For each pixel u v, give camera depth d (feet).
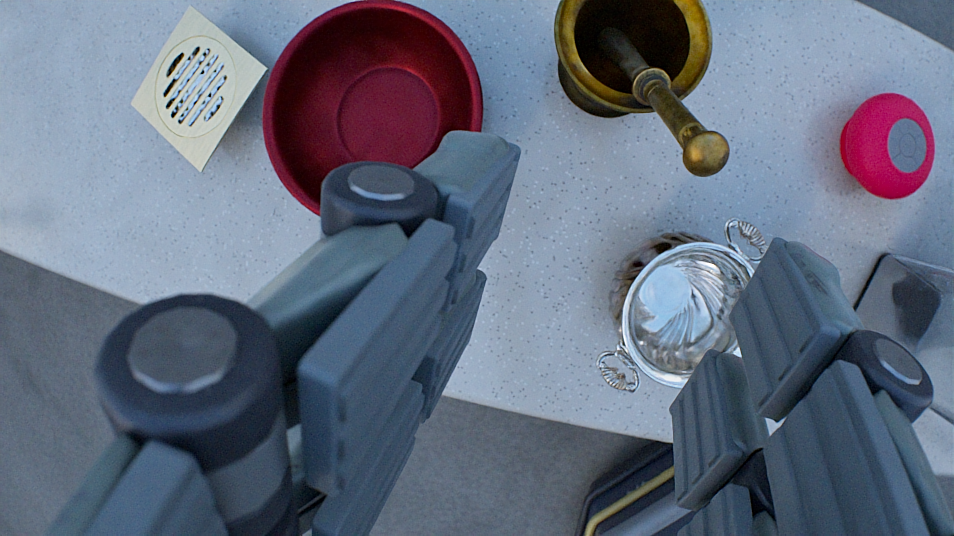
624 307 0.962
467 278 0.249
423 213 0.194
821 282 0.224
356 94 1.231
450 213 0.215
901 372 0.167
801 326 0.208
